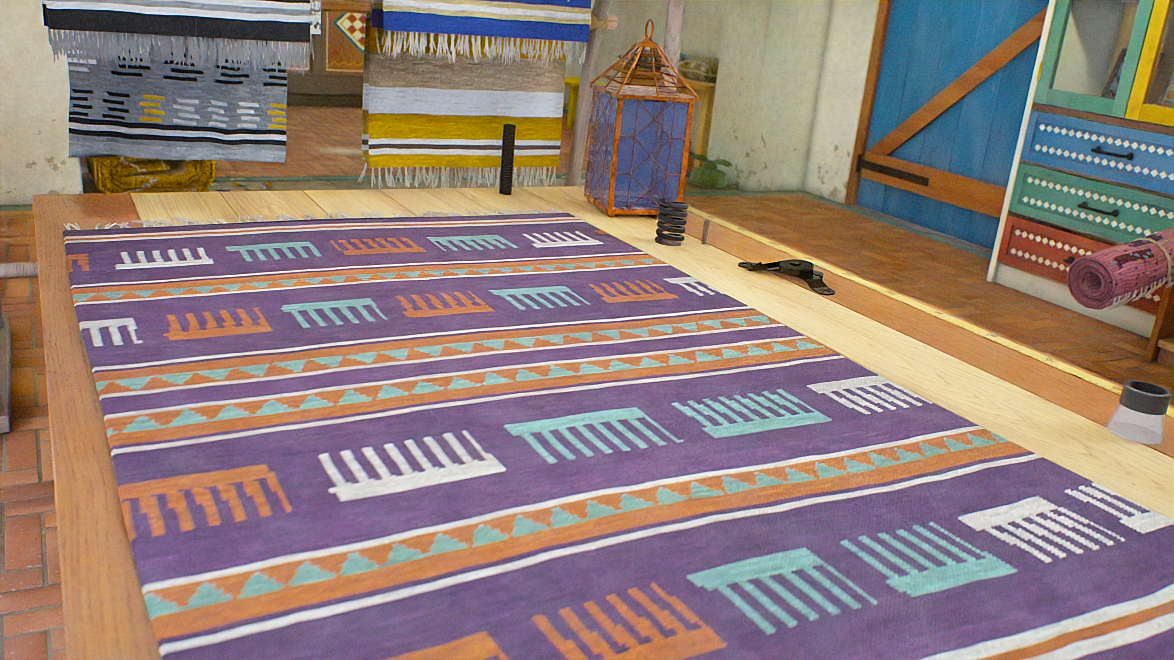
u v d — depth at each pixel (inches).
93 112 83.40
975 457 40.54
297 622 26.82
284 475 34.23
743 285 62.01
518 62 98.96
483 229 68.65
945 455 40.47
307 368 43.16
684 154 76.13
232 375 41.77
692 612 28.81
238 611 27.04
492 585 29.21
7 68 129.56
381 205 73.58
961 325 57.99
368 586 28.63
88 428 36.66
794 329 54.76
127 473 33.43
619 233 71.88
